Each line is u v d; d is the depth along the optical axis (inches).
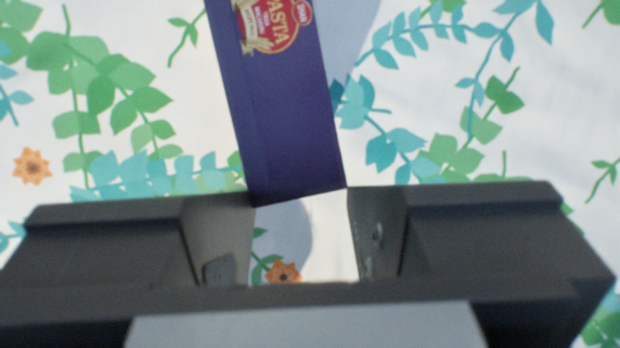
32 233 2.56
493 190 2.61
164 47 10.32
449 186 2.66
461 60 10.71
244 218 5.20
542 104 10.99
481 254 2.28
